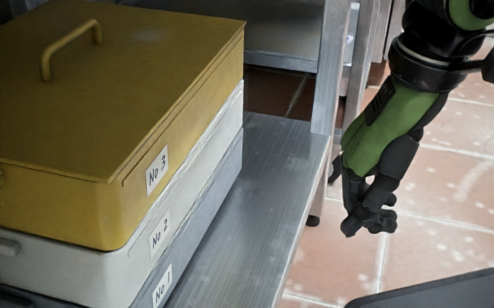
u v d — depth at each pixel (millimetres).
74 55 644
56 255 506
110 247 484
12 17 1110
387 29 1533
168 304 654
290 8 1423
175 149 576
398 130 451
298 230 773
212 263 713
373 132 463
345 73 1082
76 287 522
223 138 749
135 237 517
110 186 451
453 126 1484
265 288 680
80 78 593
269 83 1674
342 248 1067
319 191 1064
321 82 944
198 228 712
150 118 524
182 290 673
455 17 389
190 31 720
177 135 575
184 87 582
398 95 446
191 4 1427
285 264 716
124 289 518
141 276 550
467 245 1085
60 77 594
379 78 1728
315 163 916
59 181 456
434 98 438
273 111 1525
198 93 612
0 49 654
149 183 522
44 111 530
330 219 1140
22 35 693
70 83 582
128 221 492
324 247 1068
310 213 1098
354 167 477
